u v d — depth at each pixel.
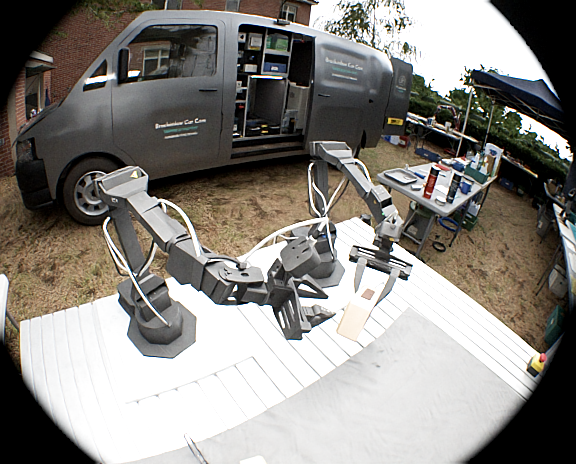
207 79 2.184
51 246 1.838
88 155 1.941
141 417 0.454
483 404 0.500
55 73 5.240
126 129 1.947
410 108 8.104
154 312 0.561
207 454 0.414
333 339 0.752
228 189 3.090
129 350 0.598
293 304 0.409
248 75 2.603
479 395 0.533
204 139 2.492
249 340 0.721
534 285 2.069
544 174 4.823
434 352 0.703
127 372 0.539
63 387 0.432
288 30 2.441
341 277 0.954
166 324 0.613
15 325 0.661
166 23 1.712
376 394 0.589
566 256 1.275
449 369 0.640
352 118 3.474
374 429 0.497
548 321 1.514
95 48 5.767
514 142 5.382
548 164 4.599
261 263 0.989
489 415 0.457
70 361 0.512
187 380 0.567
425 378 0.622
